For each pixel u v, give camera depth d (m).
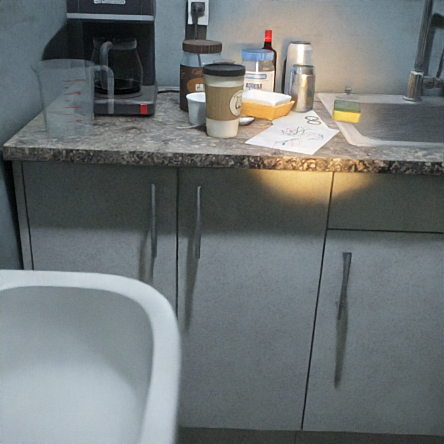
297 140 1.266
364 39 1.671
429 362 1.424
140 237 1.287
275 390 1.463
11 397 0.777
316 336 1.394
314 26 1.657
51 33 1.506
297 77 1.451
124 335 0.792
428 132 1.651
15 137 1.215
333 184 1.233
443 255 1.301
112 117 1.387
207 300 1.354
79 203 1.255
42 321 0.806
